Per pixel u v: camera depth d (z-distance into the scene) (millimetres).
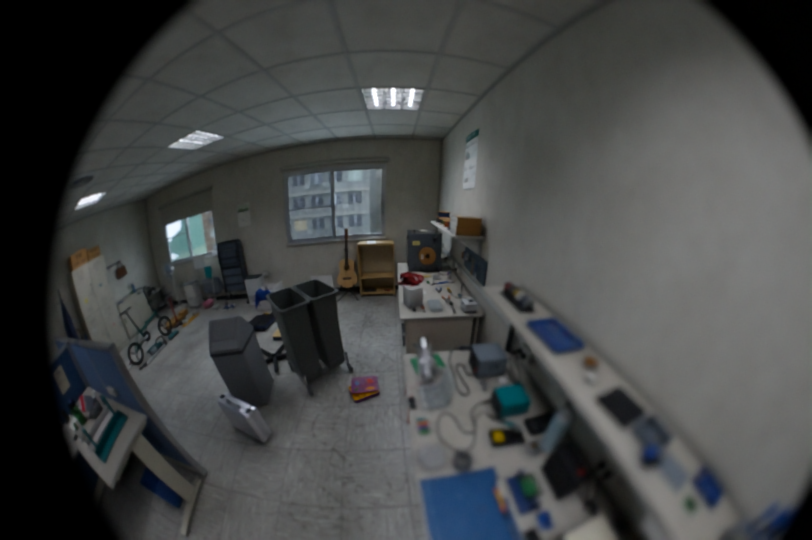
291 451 1327
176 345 1982
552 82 738
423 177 3487
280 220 3217
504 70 1059
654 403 505
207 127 1022
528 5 394
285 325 1564
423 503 630
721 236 289
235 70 521
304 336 1719
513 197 1332
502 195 1475
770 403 141
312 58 749
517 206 1299
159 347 1777
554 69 686
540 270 1136
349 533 908
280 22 328
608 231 682
